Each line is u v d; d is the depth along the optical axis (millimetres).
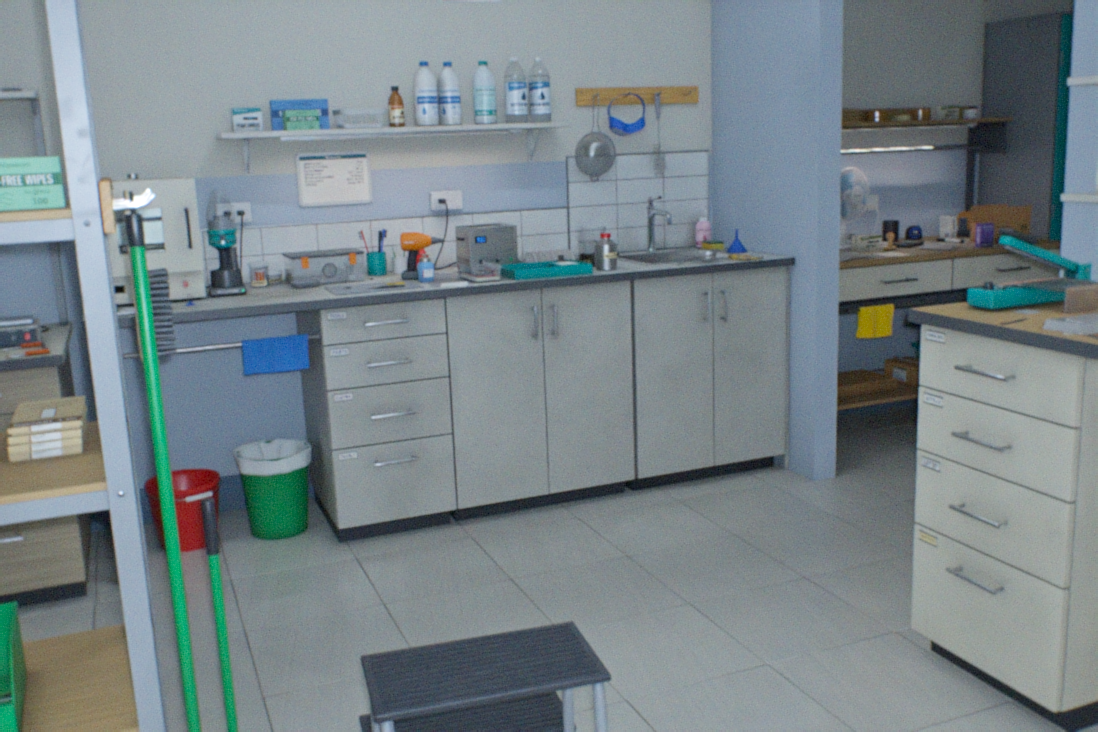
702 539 3525
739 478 4139
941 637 2577
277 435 4010
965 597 2484
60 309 3598
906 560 3283
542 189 4239
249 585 3293
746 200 4290
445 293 3515
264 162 3818
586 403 3819
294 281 3691
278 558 3503
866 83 4731
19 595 3185
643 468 3957
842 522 3625
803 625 2877
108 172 3629
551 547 3506
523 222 4223
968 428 2414
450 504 3687
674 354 3921
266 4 3726
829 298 3946
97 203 1401
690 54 4380
